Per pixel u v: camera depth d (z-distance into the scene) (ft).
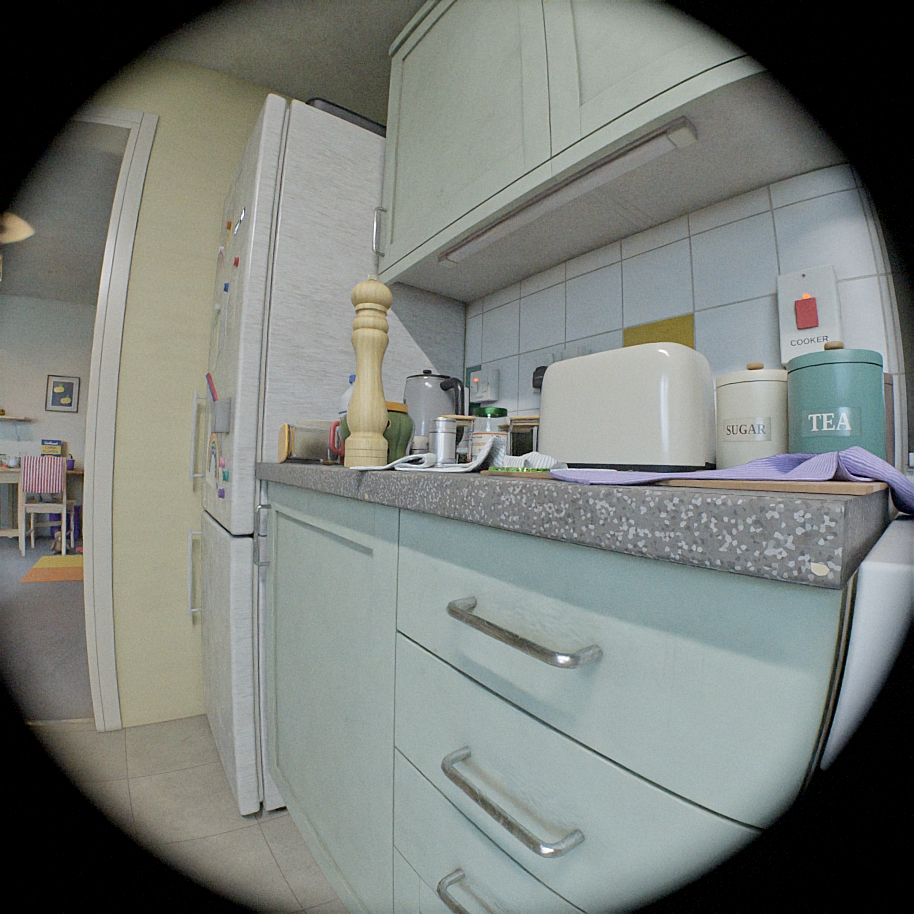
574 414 2.254
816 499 0.553
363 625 1.888
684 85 1.564
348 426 2.113
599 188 2.410
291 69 4.777
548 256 3.313
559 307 3.403
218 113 4.726
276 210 3.303
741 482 0.787
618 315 2.971
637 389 1.977
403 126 3.599
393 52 3.779
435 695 1.388
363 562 1.910
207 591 4.127
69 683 4.771
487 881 1.130
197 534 4.684
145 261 4.354
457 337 4.319
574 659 0.860
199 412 4.712
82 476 14.156
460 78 2.925
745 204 2.267
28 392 13.110
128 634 4.229
